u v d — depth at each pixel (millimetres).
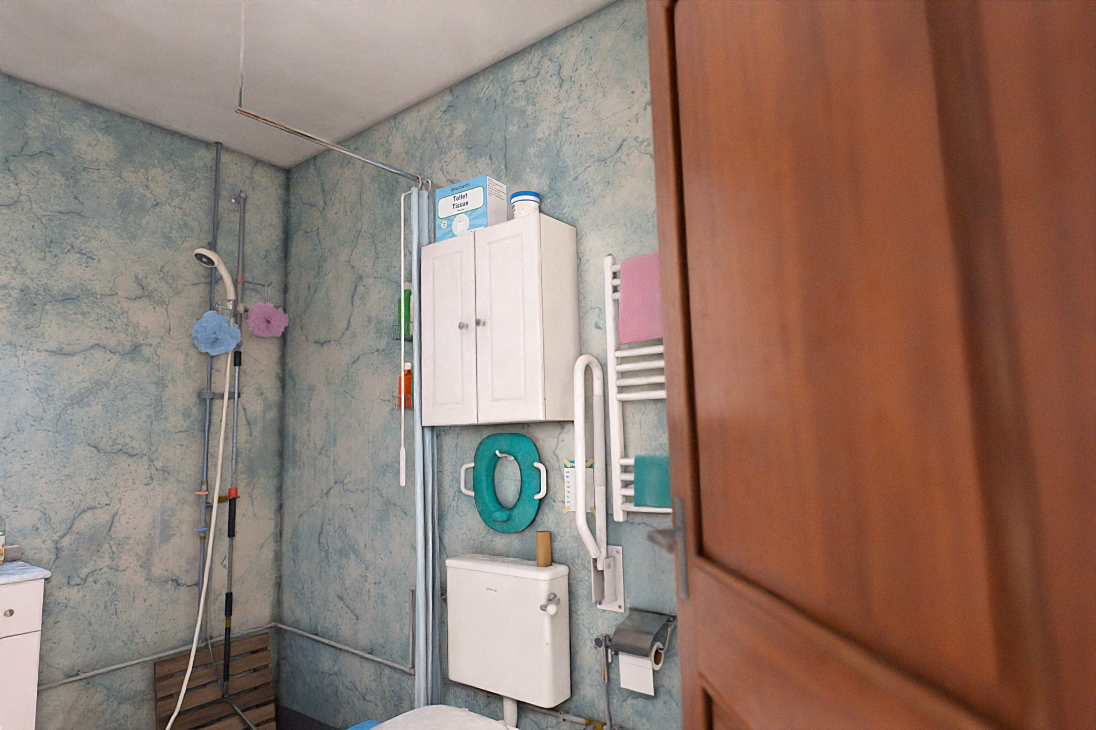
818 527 644
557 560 1933
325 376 2761
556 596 1819
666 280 1173
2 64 2191
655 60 1221
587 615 1853
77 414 2322
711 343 955
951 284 449
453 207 2116
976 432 429
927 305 475
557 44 2092
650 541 1747
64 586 2243
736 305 853
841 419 597
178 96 2421
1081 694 346
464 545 2176
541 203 2082
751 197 796
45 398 2252
